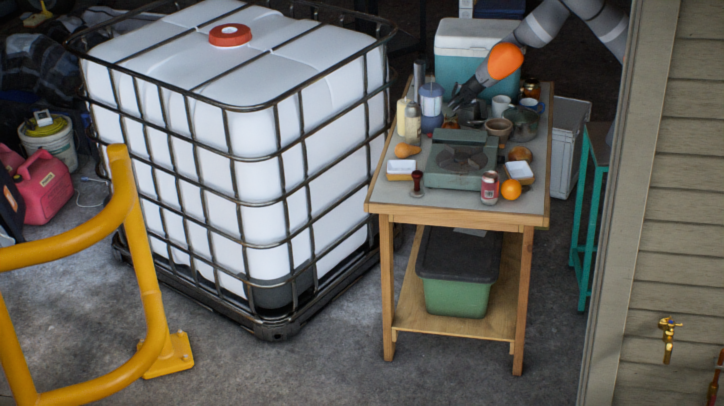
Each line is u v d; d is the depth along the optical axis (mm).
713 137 2414
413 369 3742
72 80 5522
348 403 3593
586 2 3246
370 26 6507
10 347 2952
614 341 2836
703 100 2360
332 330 3974
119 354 3897
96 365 3844
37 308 4193
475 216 3218
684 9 2237
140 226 3446
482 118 3765
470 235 3771
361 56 3780
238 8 4187
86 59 3753
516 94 3876
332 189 3865
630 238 2606
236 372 3771
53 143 5089
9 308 4202
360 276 4270
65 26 6124
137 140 3853
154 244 4204
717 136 2410
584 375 3092
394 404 3577
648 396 2990
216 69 3632
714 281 2672
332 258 4048
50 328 4066
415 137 3599
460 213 3224
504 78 3830
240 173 3485
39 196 4703
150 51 3821
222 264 3891
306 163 3610
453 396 3601
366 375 3724
